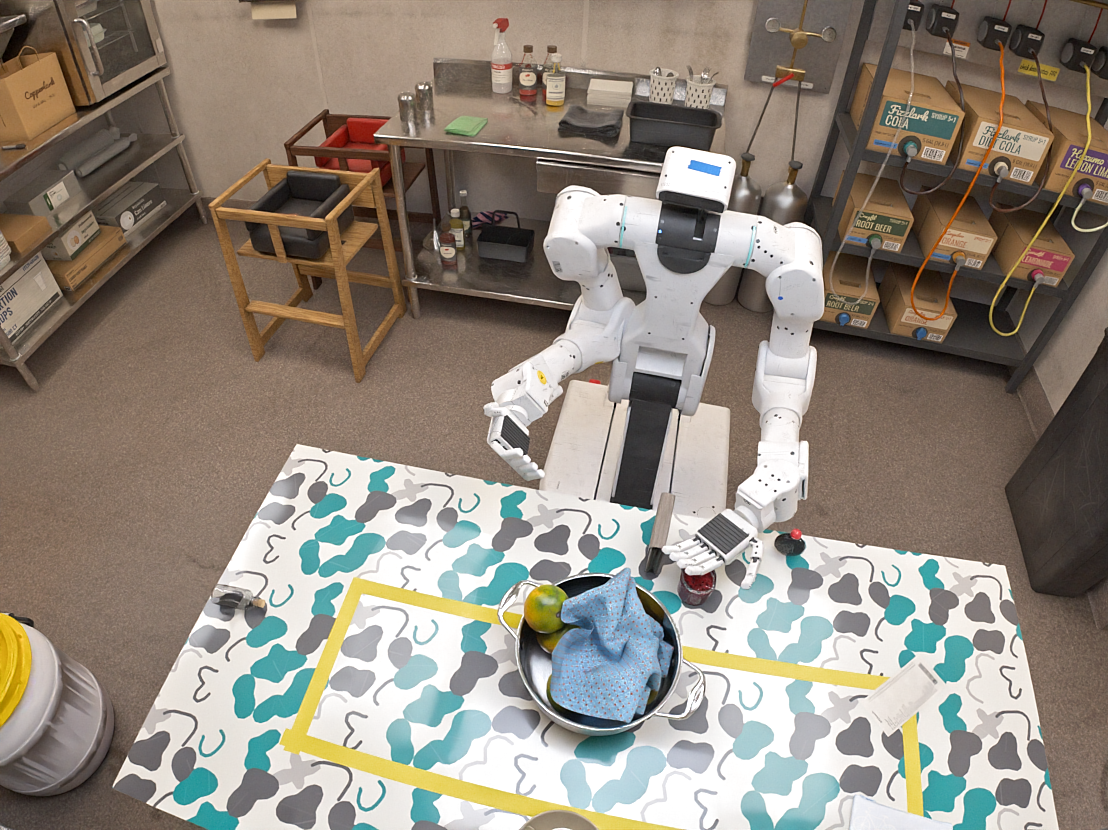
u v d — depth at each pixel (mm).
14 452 2274
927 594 1139
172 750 943
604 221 1181
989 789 879
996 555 1967
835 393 2510
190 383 2545
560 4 2309
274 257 2300
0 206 2598
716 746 965
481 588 1168
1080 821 1358
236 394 2501
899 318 2459
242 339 2737
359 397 2489
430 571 1192
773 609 1132
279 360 2640
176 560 1972
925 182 2424
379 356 2655
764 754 952
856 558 1201
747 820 883
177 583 1914
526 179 2904
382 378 2563
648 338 1383
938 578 1162
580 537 1245
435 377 2567
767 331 2778
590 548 1227
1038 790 866
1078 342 2142
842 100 2248
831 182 2547
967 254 2182
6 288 2347
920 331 2451
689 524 1264
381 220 2439
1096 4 1679
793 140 2426
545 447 2316
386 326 2682
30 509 2089
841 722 981
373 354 2663
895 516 2092
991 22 1805
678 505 1685
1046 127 1838
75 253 2704
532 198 2969
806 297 1163
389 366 2612
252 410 2439
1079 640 1727
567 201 1240
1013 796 866
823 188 2575
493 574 1188
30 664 1274
